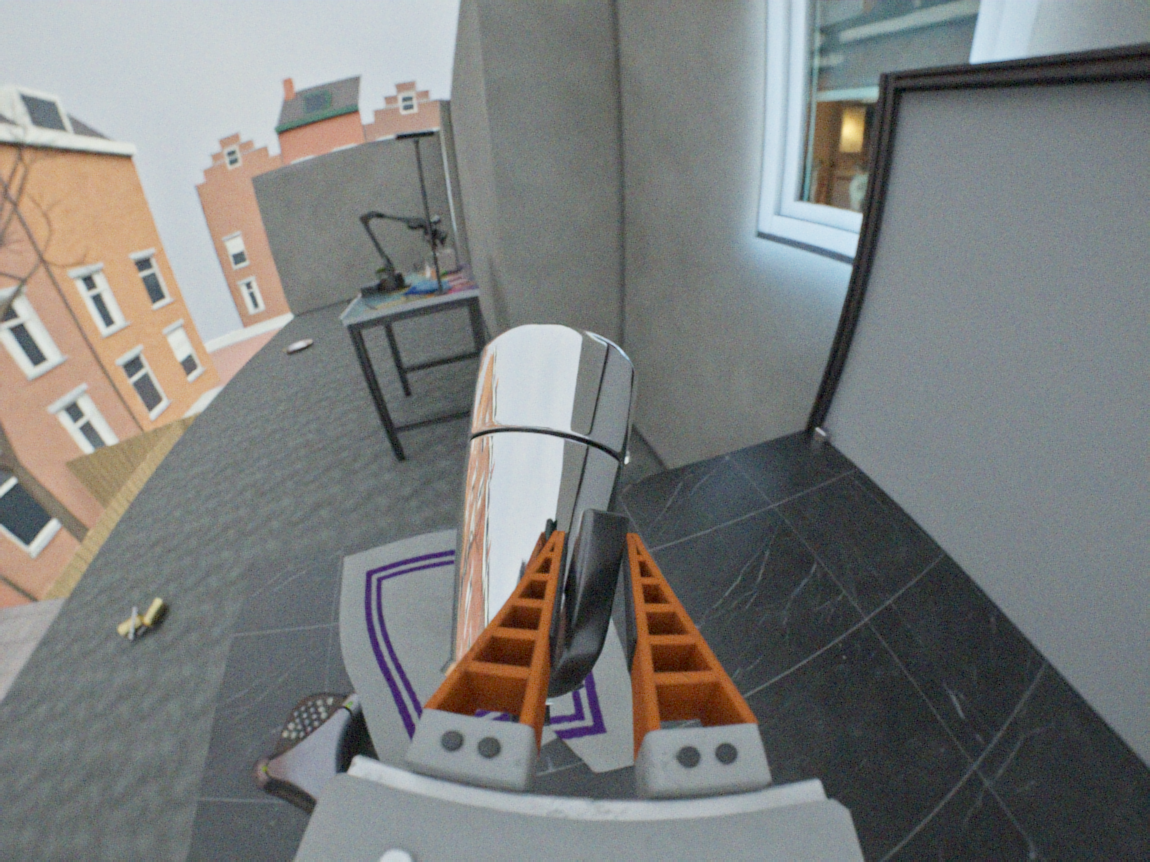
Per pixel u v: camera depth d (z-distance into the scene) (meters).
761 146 0.737
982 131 0.246
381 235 5.195
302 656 0.421
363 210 4.857
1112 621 0.186
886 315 0.522
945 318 0.408
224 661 1.015
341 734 0.298
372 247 5.256
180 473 2.036
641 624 0.086
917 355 0.479
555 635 0.091
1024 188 0.229
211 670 0.972
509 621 0.092
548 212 1.492
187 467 2.093
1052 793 0.149
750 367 1.077
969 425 0.402
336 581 0.532
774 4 0.479
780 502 0.615
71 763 0.520
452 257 1.982
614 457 0.189
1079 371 0.226
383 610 0.492
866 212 0.468
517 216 1.466
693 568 0.530
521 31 0.977
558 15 0.960
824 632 0.411
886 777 0.241
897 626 0.387
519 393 0.172
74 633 0.926
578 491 0.162
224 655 1.036
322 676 0.400
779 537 0.555
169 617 1.123
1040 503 0.293
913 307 0.462
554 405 0.169
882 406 0.578
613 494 0.180
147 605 1.149
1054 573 0.268
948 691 0.291
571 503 0.160
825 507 0.591
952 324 0.399
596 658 0.110
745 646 0.420
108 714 0.704
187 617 1.142
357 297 1.825
